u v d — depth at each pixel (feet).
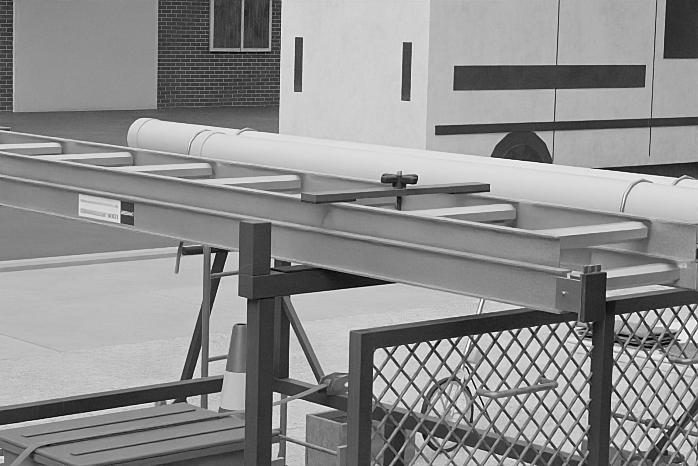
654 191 12.011
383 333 9.739
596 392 11.023
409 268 9.789
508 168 13.089
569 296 8.859
